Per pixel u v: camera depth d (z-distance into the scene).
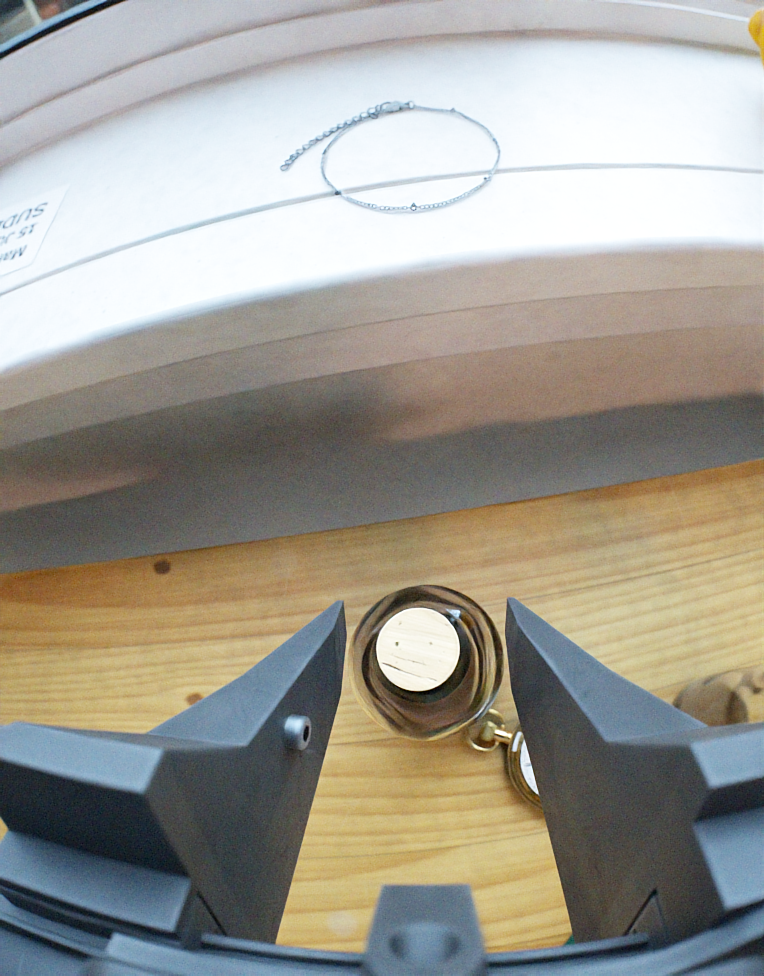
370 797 0.172
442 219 0.136
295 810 0.086
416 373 0.243
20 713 0.194
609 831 0.062
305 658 0.095
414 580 0.201
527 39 0.184
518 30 0.184
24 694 0.198
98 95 0.185
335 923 0.154
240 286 0.135
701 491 0.200
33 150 0.200
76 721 0.192
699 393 0.287
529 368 0.249
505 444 0.323
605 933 0.058
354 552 0.208
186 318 0.136
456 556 0.203
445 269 0.132
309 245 0.138
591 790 0.069
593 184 0.138
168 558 0.215
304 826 0.090
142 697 0.194
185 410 0.245
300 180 0.151
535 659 0.095
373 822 0.168
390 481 0.354
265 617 0.202
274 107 0.174
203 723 0.073
